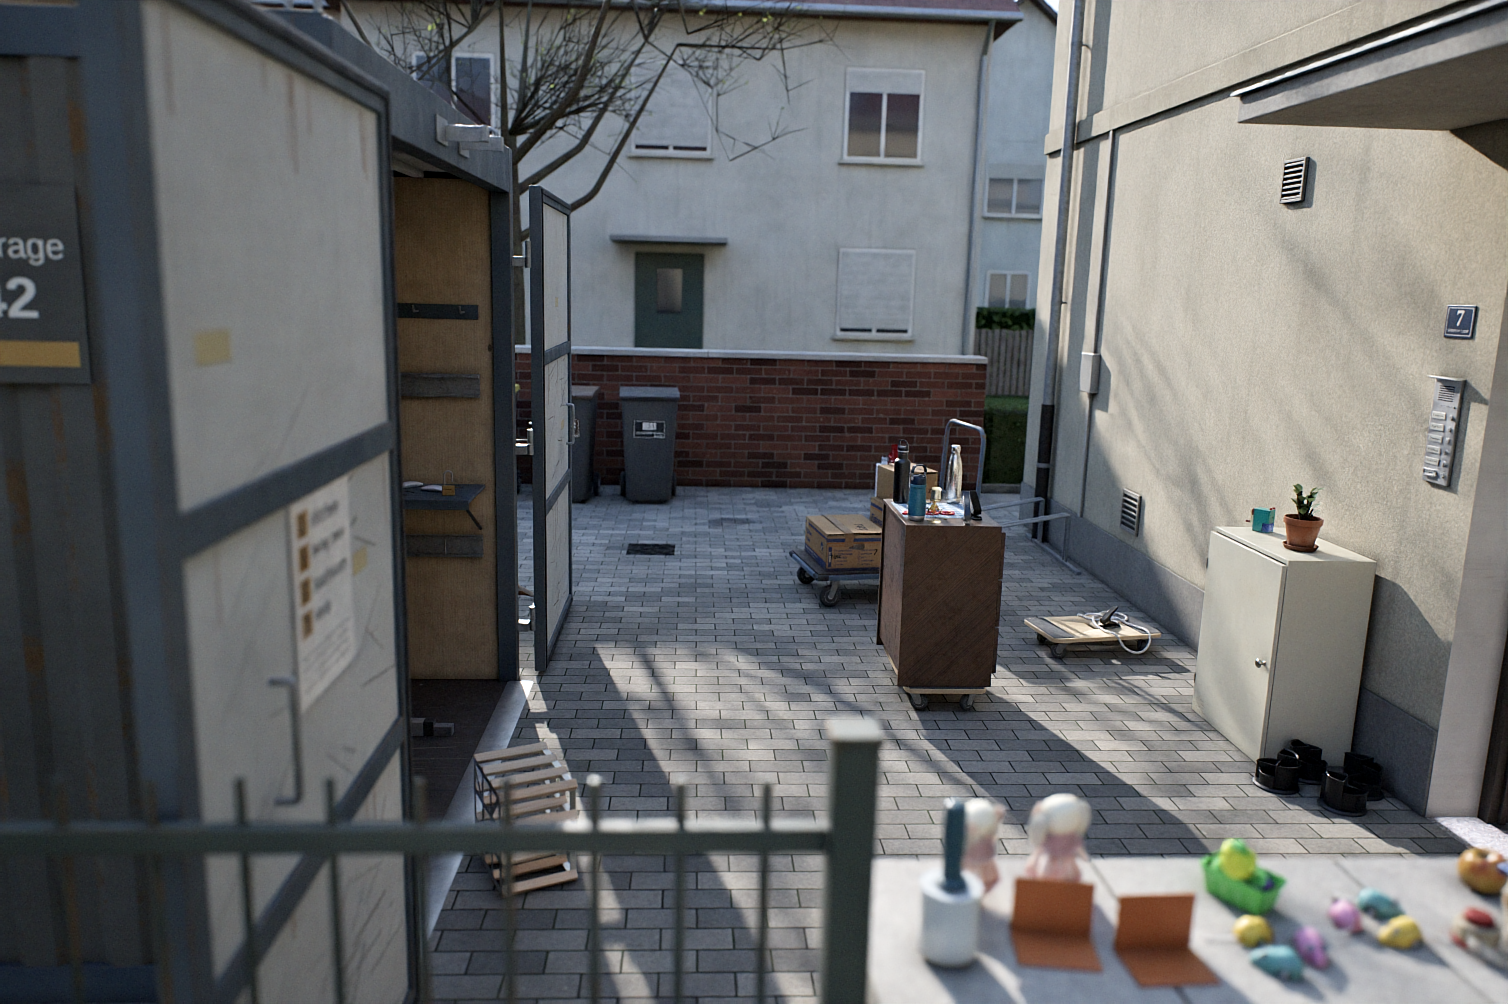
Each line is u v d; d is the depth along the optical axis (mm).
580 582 6528
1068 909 1638
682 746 4253
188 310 1436
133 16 1258
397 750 2506
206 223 1484
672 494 9218
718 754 4189
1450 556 3729
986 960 1581
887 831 3630
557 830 1384
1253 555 4277
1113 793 3952
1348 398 4324
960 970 1556
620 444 9612
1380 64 2954
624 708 4616
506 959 1420
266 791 1729
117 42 1234
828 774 1413
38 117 2290
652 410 8692
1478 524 3639
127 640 2524
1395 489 4026
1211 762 4238
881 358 9570
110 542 2471
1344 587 4094
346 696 2126
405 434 4674
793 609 6098
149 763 1396
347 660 2112
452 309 4579
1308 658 4141
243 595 1627
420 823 1378
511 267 4566
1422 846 3627
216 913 1551
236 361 1589
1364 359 4225
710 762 4117
